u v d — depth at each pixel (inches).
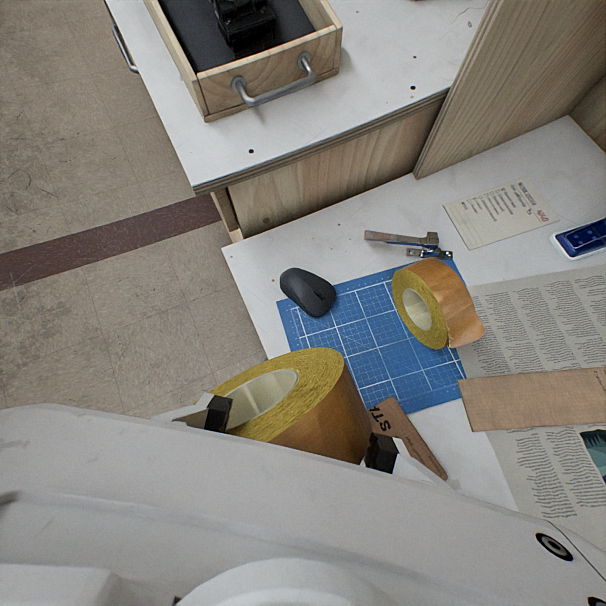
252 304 21.80
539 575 4.12
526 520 4.96
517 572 4.05
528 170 25.13
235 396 9.21
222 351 51.19
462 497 5.04
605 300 21.93
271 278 22.43
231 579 2.69
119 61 69.64
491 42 17.30
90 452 4.12
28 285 54.61
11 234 57.41
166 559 3.23
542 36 18.60
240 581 2.65
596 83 24.76
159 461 4.17
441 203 24.35
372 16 21.37
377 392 19.87
